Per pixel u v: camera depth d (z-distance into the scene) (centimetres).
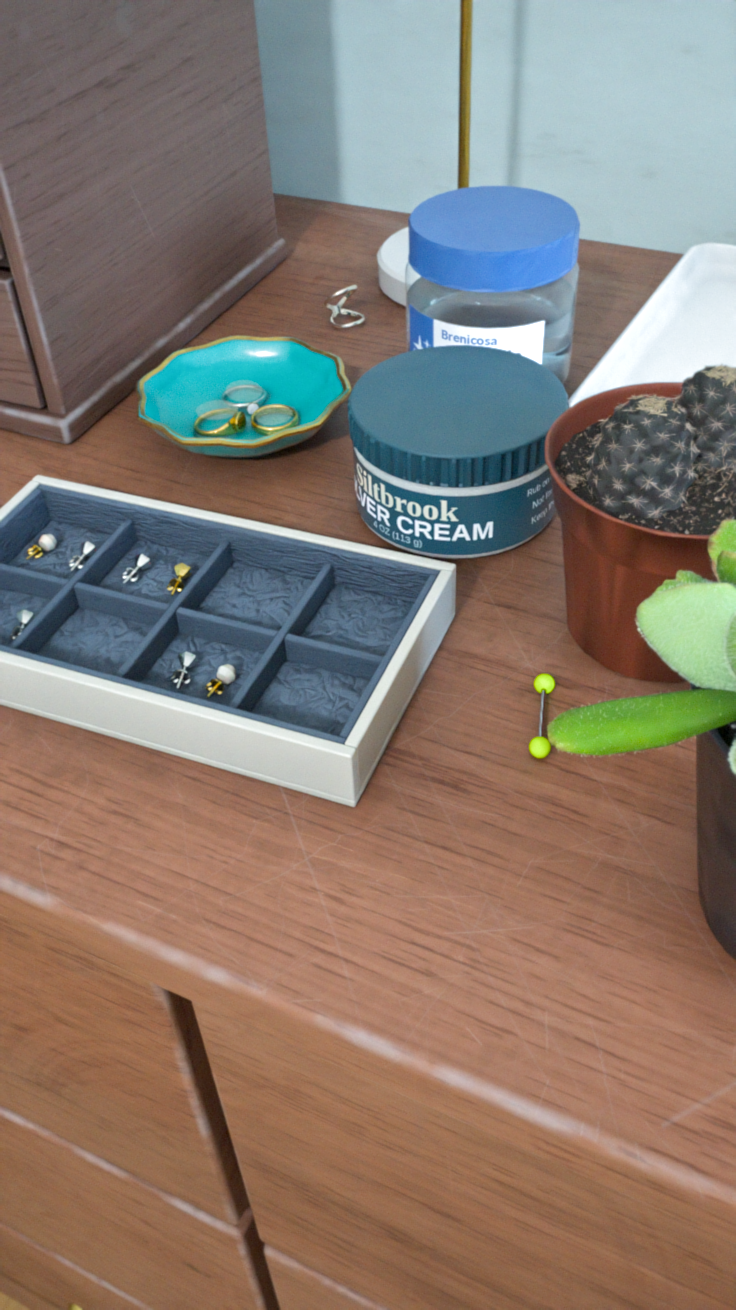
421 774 33.5
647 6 54.4
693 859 30.9
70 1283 74.8
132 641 37.4
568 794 32.7
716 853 26.4
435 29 59.5
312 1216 42.6
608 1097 26.0
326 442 47.3
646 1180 25.3
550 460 33.5
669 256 59.4
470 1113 27.1
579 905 29.9
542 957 28.8
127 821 32.6
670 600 23.1
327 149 66.7
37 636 36.9
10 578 39.2
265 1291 55.2
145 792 33.4
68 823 32.7
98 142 45.0
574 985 28.2
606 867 30.8
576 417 35.8
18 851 32.0
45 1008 40.9
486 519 39.5
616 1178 25.9
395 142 64.5
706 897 28.6
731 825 24.8
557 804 32.5
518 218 45.6
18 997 41.5
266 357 50.1
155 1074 40.2
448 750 34.2
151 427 45.2
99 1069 42.7
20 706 36.0
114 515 41.1
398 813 32.5
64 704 34.9
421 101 62.3
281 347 50.0
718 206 58.8
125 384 50.3
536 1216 33.1
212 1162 44.0
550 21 56.8
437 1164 33.9
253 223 57.6
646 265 58.7
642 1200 26.0
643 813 32.1
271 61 64.7
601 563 33.4
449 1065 26.8
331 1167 38.2
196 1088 40.0
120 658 36.8
